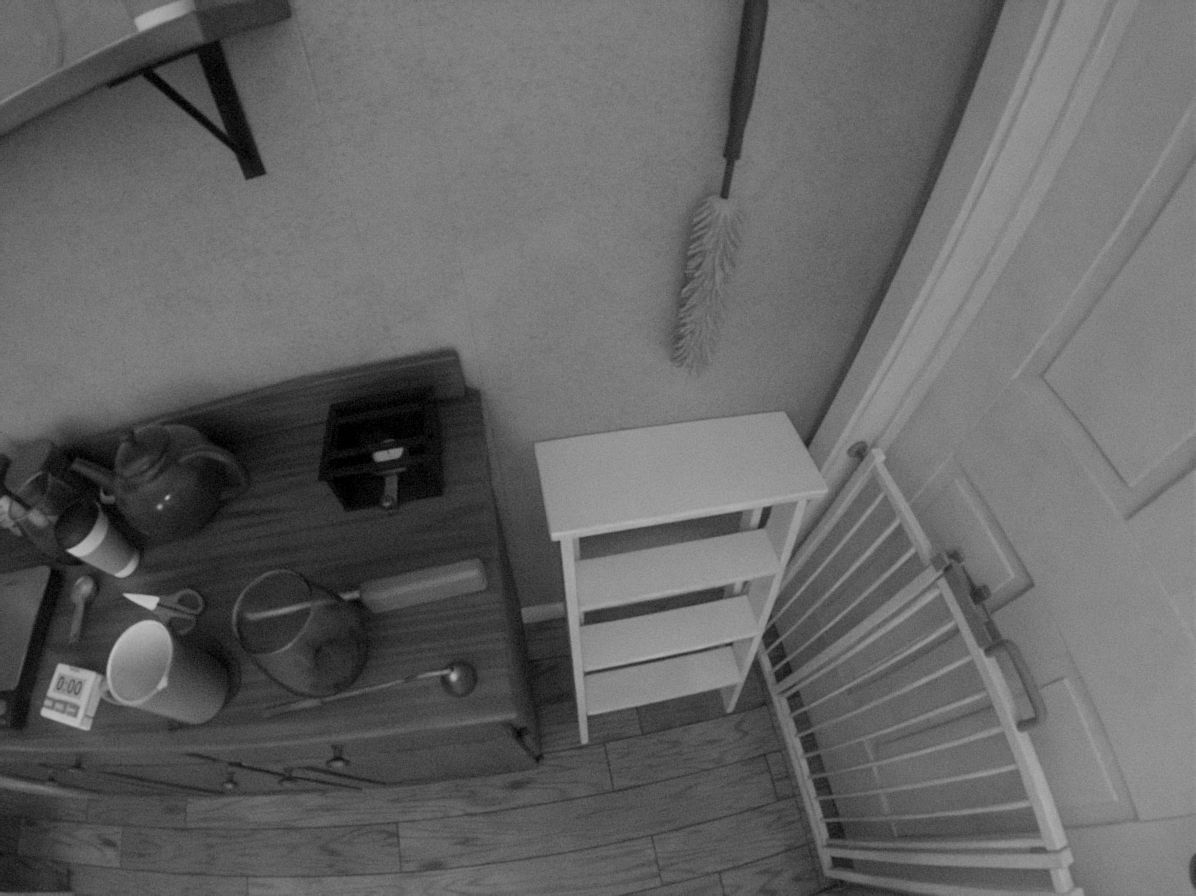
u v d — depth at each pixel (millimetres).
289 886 1003
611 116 398
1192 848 269
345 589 494
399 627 471
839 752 1061
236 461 492
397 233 464
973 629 558
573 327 612
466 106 370
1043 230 405
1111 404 381
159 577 504
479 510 544
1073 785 448
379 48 311
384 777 891
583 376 686
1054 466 470
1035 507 508
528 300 567
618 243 520
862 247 551
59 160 289
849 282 599
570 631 885
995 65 306
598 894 1013
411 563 510
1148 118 237
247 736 409
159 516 464
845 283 600
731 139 390
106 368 492
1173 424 312
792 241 539
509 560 1064
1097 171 313
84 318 429
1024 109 312
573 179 449
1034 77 283
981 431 582
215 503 521
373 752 599
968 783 649
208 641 462
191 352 515
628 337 640
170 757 508
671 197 479
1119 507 393
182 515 480
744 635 974
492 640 463
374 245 470
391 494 548
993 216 423
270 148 358
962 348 584
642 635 983
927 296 530
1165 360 307
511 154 417
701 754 1186
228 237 417
